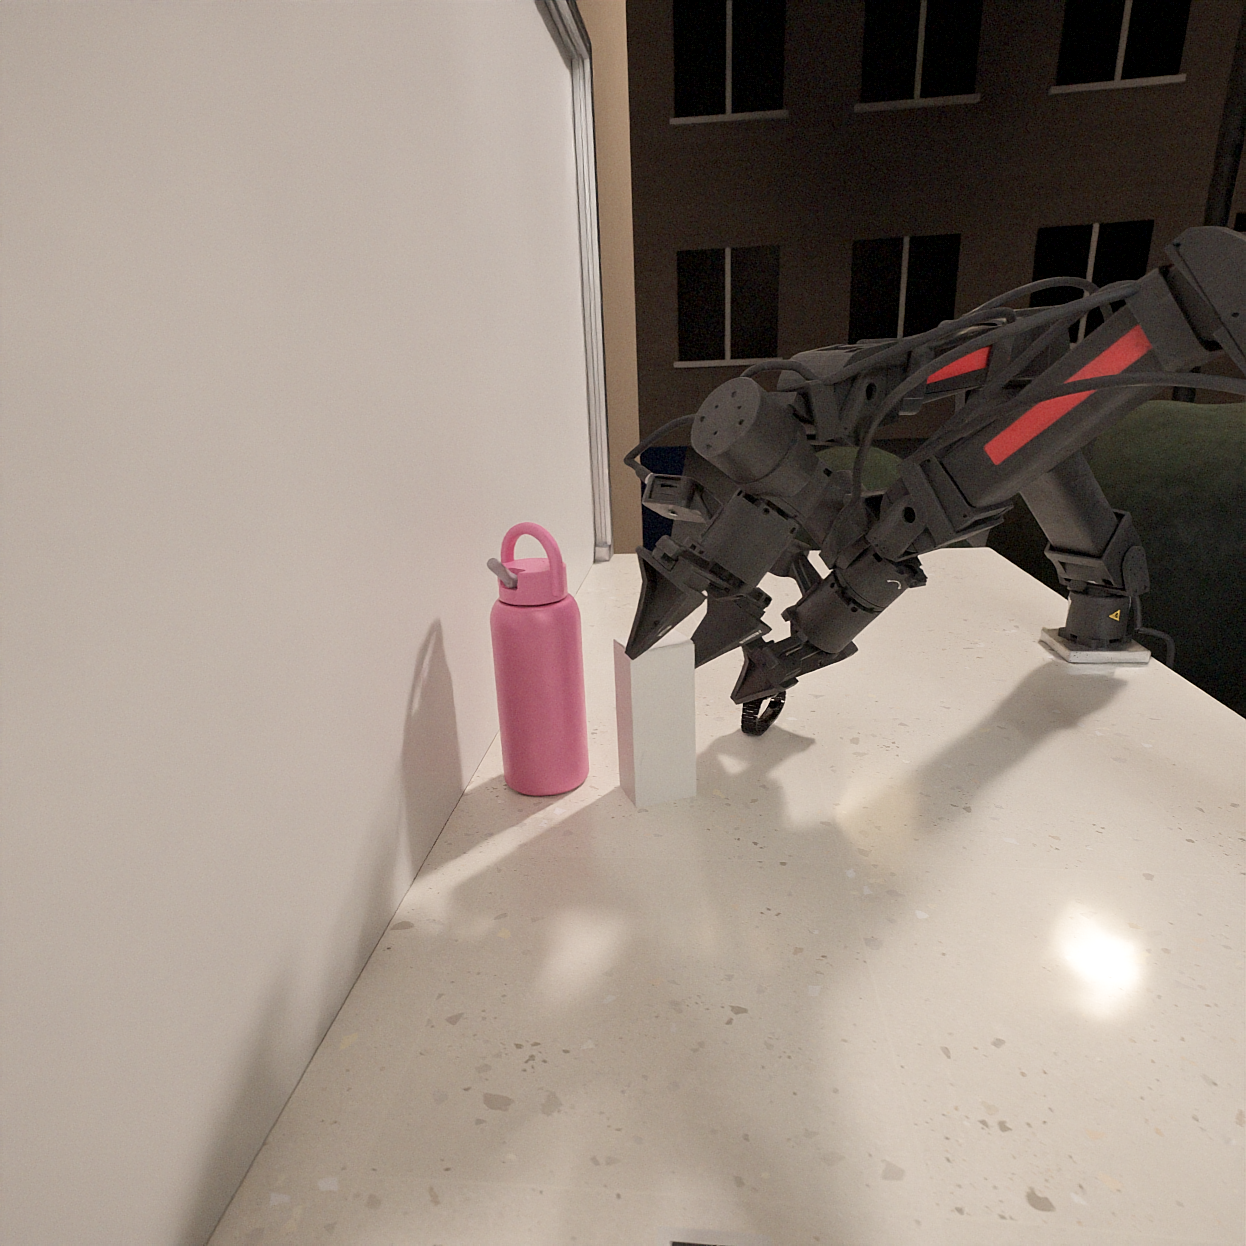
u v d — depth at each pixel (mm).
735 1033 455
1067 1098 411
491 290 825
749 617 684
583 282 1416
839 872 590
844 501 694
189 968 346
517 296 936
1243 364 462
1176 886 565
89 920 292
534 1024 466
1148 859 594
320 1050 456
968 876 581
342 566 487
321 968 460
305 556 443
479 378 779
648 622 633
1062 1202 363
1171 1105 407
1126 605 950
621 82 2844
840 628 731
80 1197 290
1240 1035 446
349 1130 408
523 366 963
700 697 901
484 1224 362
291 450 430
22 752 264
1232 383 432
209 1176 362
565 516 1232
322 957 461
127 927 310
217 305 368
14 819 262
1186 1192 367
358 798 507
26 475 267
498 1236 357
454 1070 439
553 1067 438
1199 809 655
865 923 537
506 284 887
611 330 2463
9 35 266
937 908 549
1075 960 500
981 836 627
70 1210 286
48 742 274
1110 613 948
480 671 774
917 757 751
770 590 1300
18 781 263
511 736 696
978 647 1019
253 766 393
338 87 492
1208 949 507
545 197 1103
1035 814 654
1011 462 586
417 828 608
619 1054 444
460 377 720
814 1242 350
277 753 414
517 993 489
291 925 428
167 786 332
